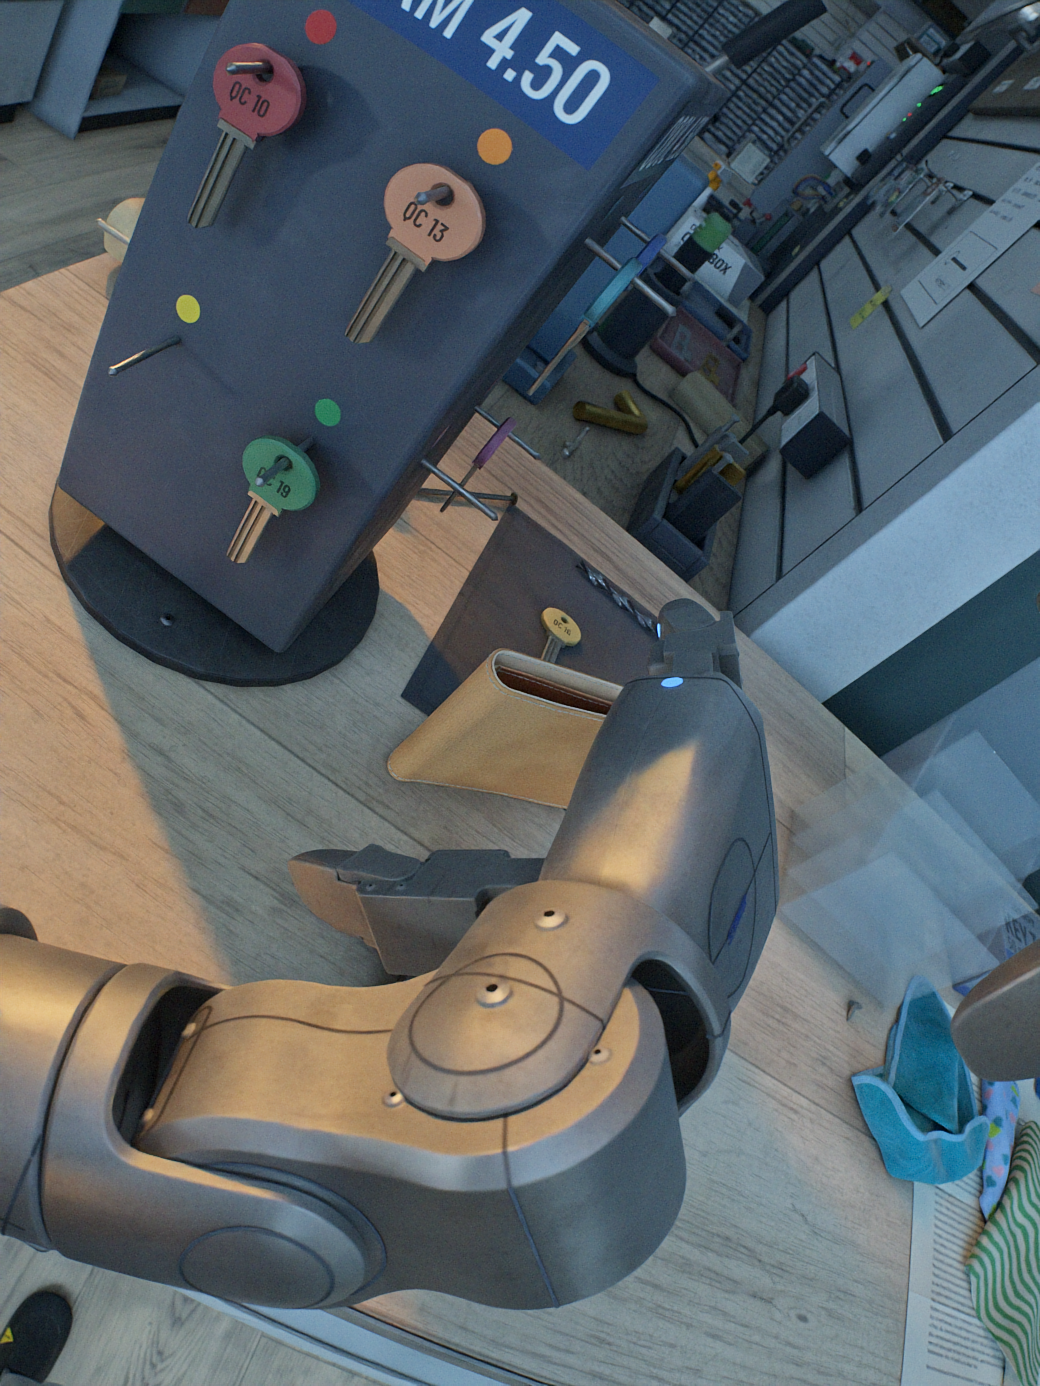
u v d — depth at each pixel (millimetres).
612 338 924
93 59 1845
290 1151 118
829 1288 357
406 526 470
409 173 182
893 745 835
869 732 834
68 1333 784
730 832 178
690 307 1281
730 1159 367
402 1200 116
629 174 191
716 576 811
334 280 224
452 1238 116
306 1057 134
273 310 235
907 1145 404
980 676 750
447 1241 117
